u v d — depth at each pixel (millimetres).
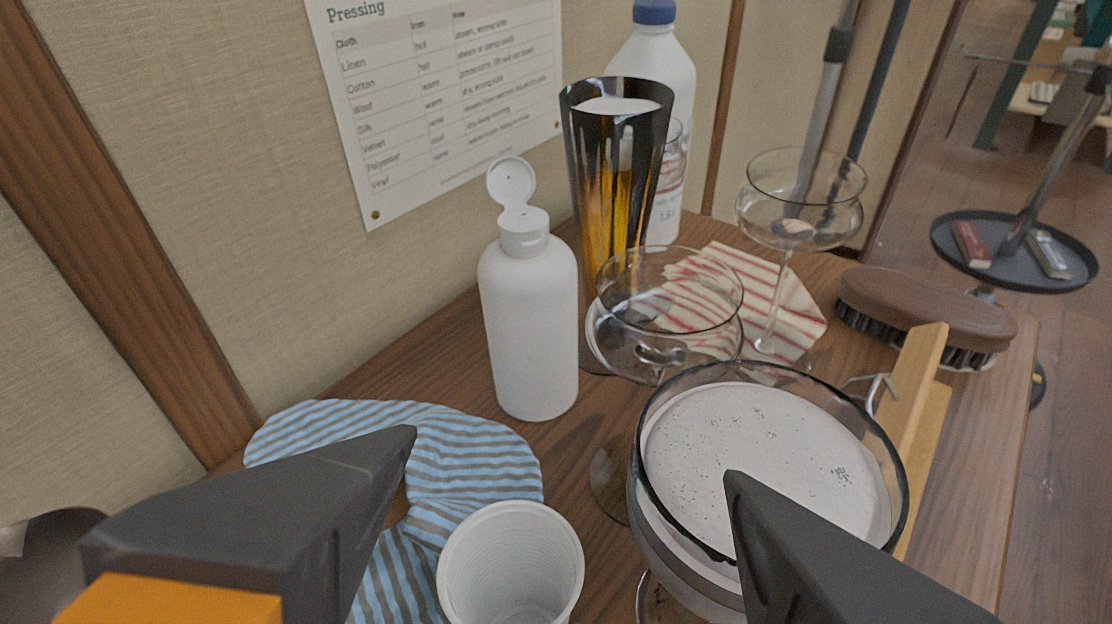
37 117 282
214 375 409
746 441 249
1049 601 1113
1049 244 1394
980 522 381
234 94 356
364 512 101
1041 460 1364
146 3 304
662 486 235
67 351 334
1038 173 2519
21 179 285
